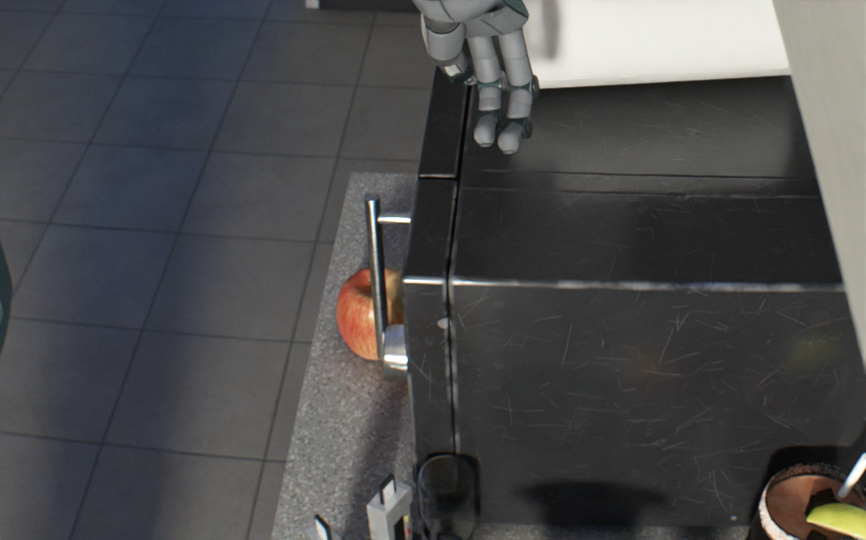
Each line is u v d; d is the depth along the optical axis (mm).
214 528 1924
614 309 831
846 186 384
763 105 1017
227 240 2571
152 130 2887
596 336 842
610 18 963
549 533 951
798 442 904
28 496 1921
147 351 2264
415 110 3045
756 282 830
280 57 3208
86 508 1920
